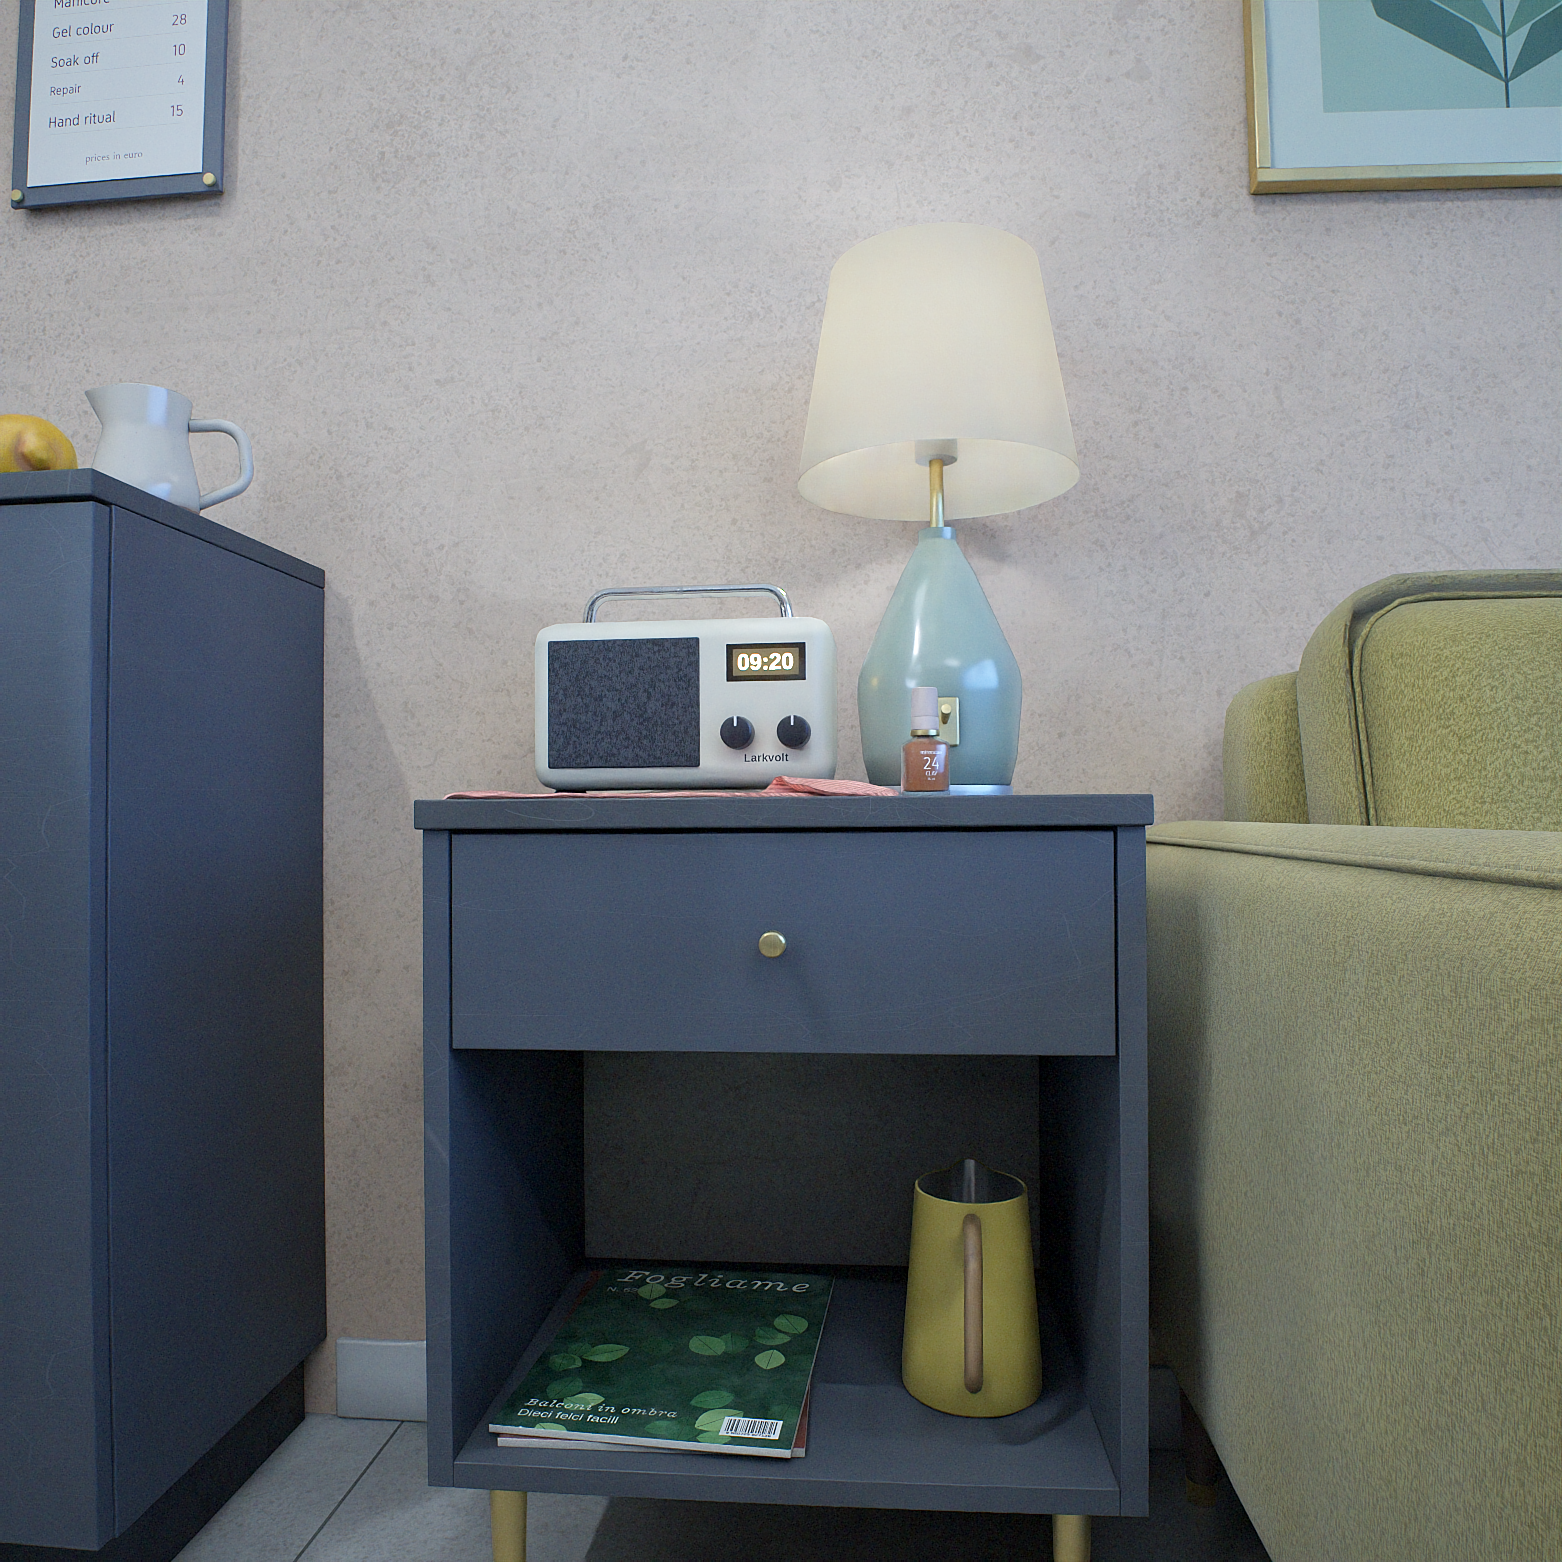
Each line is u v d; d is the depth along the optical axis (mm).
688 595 974
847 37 1099
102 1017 791
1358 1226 494
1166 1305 836
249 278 1145
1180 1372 810
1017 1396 783
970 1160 894
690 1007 722
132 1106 821
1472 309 1044
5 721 787
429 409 1126
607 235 1115
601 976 727
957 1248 790
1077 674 1067
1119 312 1071
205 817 919
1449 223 1047
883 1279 1018
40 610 787
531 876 733
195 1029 901
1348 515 1049
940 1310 792
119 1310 800
